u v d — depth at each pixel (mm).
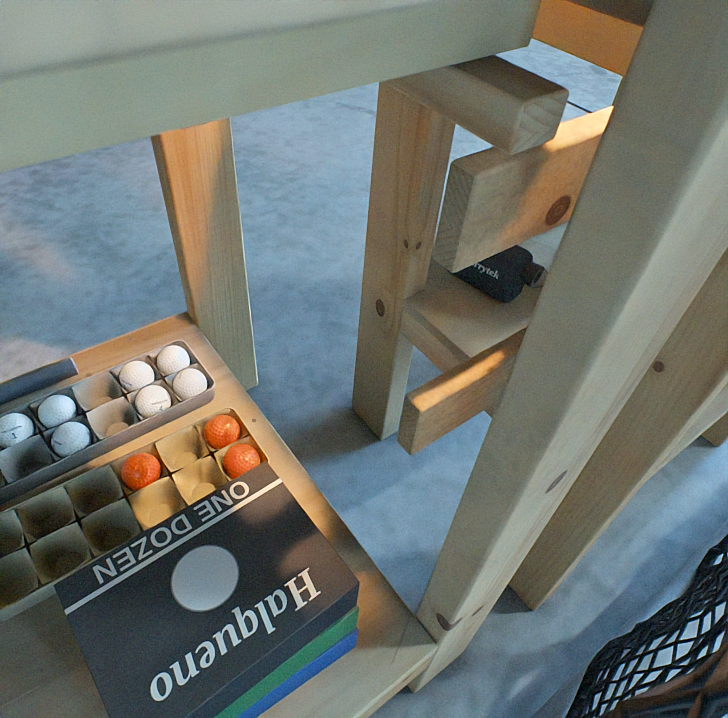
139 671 394
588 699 584
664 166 194
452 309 716
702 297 405
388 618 569
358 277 1252
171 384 730
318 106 1843
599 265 231
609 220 219
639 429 499
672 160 191
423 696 700
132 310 1141
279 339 1108
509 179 284
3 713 496
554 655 740
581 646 750
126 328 1105
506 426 325
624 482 539
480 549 409
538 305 267
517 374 299
